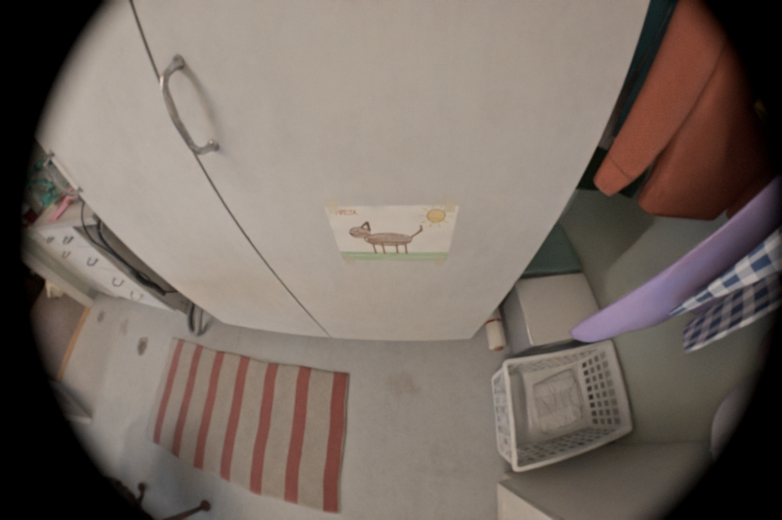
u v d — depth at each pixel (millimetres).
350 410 833
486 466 661
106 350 785
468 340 1029
